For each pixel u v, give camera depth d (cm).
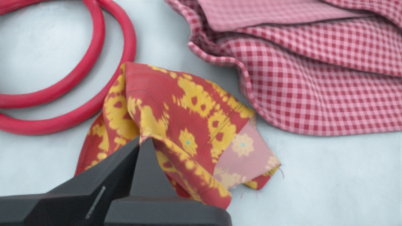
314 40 27.6
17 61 26.1
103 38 27.3
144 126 12.2
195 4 27.5
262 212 21.6
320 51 27.3
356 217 22.0
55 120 21.8
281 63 25.0
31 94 22.5
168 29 30.0
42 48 27.2
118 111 20.2
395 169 24.6
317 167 23.9
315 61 29.0
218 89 24.0
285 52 26.5
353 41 28.0
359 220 21.9
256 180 22.1
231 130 23.0
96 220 7.3
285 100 25.4
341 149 25.0
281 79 25.0
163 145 12.2
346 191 23.0
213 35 29.6
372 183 23.6
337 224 21.6
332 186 23.2
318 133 25.0
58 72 26.0
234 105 24.1
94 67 26.7
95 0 28.6
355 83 28.5
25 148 21.9
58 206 5.5
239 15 25.9
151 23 30.3
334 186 23.2
